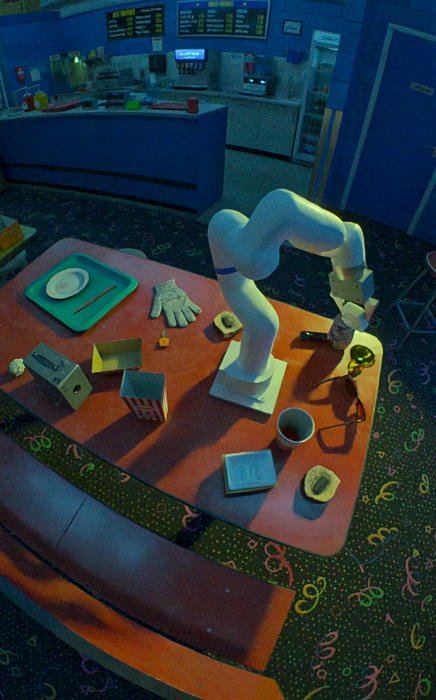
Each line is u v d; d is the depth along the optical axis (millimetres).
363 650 898
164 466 719
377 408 1686
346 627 972
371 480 1418
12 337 922
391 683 781
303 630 971
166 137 2289
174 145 2327
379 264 2602
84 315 1000
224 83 3943
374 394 888
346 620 993
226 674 467
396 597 1044
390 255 2725
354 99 2237
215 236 539
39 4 3034
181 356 929
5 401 1523
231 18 3070
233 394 843
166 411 796
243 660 620
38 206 2977
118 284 1106
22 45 3242
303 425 746
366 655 881
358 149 2643
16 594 397
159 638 545
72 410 786
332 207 3241
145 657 413
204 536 1222
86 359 894
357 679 812
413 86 1966
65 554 765
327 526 647
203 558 813
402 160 2537
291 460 751
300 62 3340
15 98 3779
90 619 468
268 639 663
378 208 3033
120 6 3215
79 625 414
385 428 1607
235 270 657
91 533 821
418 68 1826
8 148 2944
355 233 580
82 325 951
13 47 3127
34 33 3273
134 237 2582
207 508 664
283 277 2350
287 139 3847
